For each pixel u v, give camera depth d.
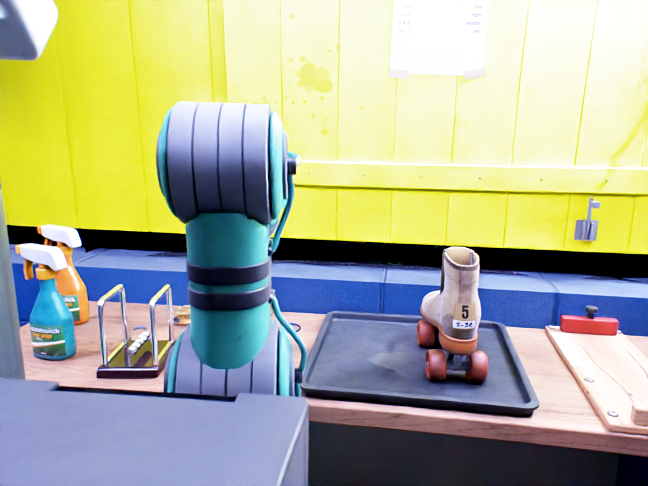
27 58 0.437
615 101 1.242
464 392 0.963
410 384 0.986
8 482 0.266
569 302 1.256
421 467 1.395
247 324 0.462
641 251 1.310
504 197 1.321
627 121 1.249
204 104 0.440
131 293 1.396
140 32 1.369
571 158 1.281
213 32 1.352
